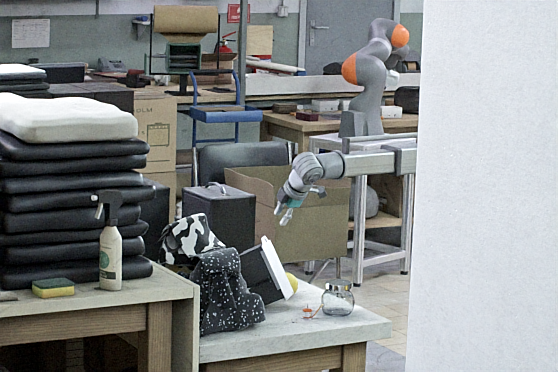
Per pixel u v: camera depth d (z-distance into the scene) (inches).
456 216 110.22
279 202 163.61
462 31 108.05
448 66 109.89
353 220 335.79
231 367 158.48
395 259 315.75
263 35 336.82
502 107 104.51
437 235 112.51
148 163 309.88
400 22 485.20
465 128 108.54
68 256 151.59
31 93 199.98
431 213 113.03
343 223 256.46
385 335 165.55
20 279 146.71
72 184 148.69
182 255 161.97
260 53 337.26
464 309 110.00
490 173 106.24
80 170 150.62
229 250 160.02
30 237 148.59
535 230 102.11
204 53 348.89
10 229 145.93
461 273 110.08
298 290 177.87
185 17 327.12
